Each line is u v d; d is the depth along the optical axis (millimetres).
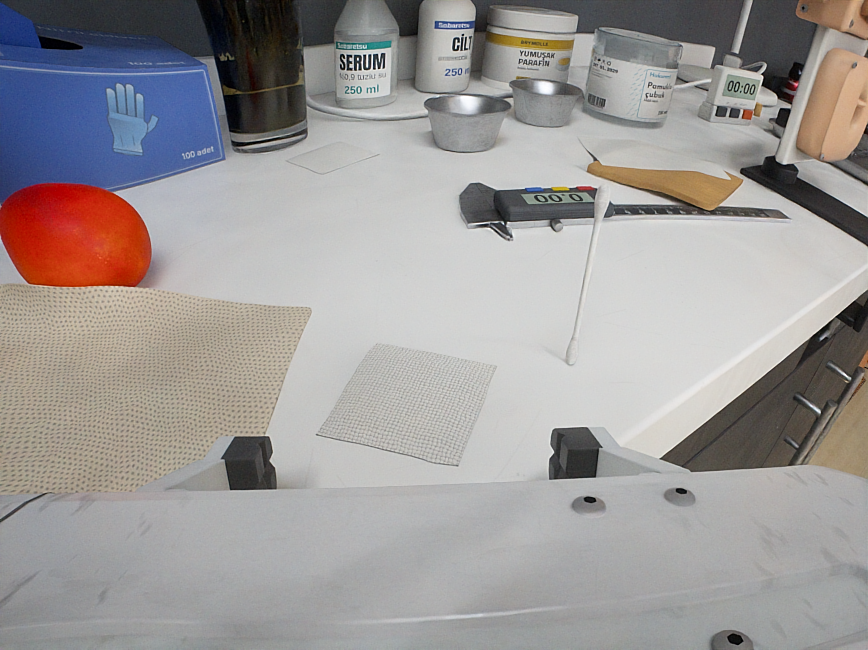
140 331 189
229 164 316
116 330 187
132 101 255
